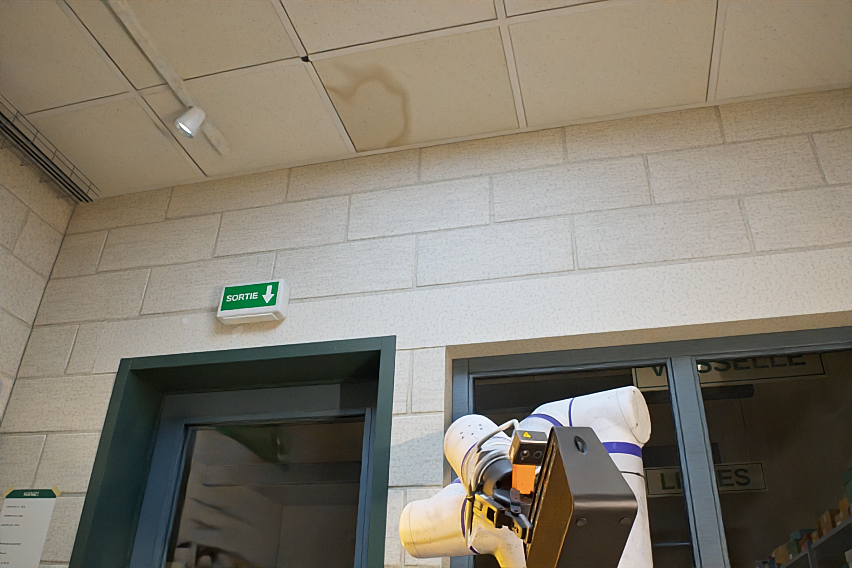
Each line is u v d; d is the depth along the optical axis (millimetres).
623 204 2132
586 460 693
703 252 1983
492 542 1071
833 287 1832
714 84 2156
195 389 2413
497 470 934
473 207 2271
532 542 780
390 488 1870
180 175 2638
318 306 2227
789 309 1833
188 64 2148
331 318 2191
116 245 2608
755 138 2135
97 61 2140
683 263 1985
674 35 1999
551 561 694
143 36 2014
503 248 2161
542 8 1936
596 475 673
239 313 2217
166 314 2377
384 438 1935
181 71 2174
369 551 1786
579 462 689
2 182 2432
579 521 644
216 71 2172
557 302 2020
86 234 2686
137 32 2001
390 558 1771
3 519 2119
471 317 2067
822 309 1810
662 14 1936
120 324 2403
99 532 2058
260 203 2523
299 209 2460
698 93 2196
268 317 2208
